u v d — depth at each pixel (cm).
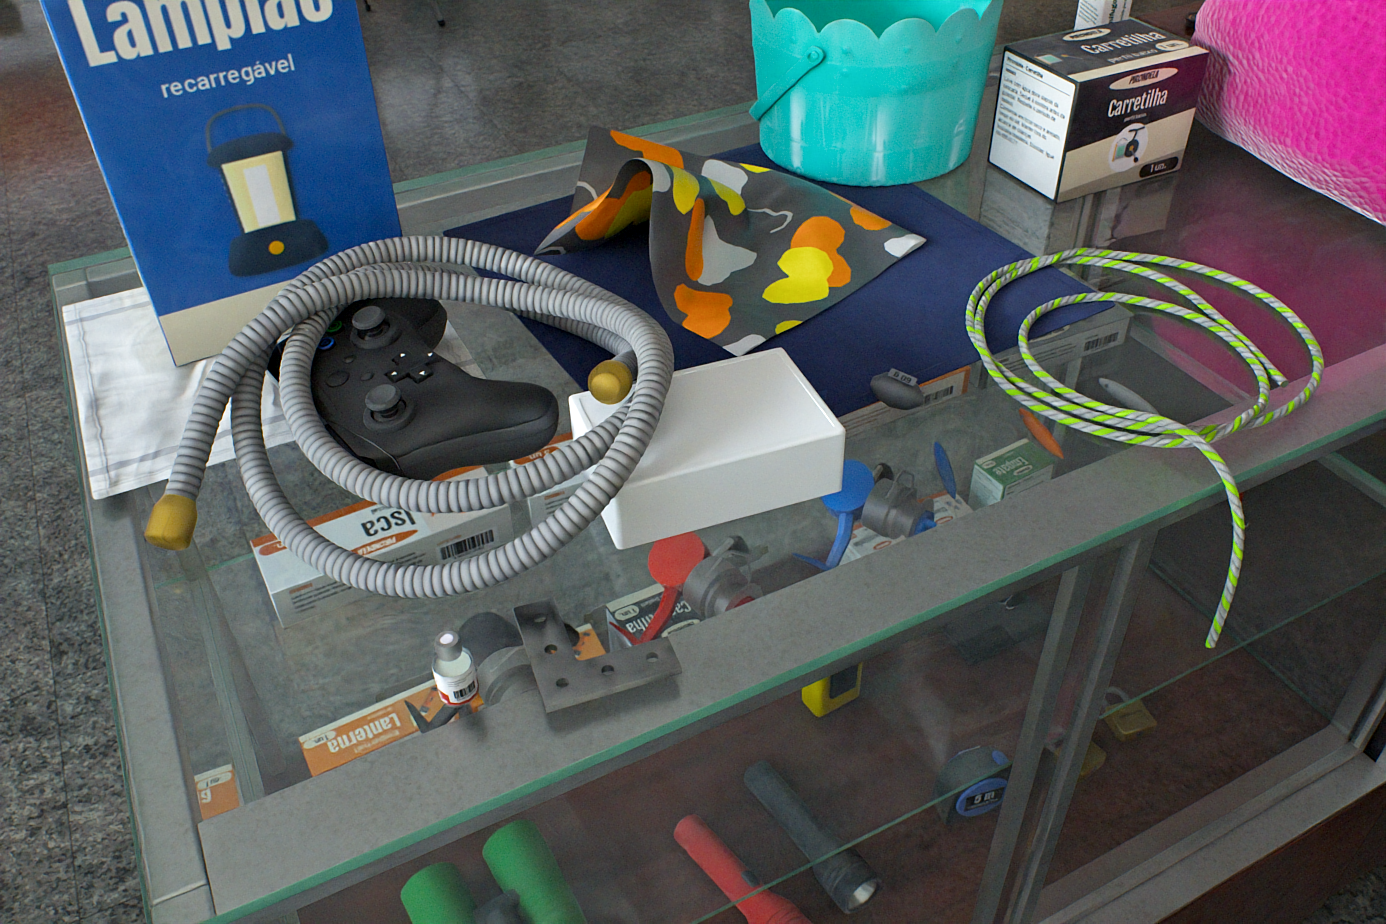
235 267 66.3
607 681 48.4
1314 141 76.2
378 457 54.9
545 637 50.3
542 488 52.5
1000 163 85.8
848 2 92.2
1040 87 79.5
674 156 83.2
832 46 77.3
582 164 81.2
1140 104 79.8
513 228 80.4
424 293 62.6
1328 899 136.2
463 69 352.8
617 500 53.1
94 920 137.5
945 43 77.6
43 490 200.5
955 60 78.9
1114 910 99.6
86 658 170.0
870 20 93.0
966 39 78.6
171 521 54.0
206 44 59.0
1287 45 75.4
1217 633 62.3
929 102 80.2
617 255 77.1
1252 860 102.9
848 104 79.8
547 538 50.9
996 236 78.1
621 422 54.1
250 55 60.4
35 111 335.7
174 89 59.4
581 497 51.2
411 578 51.7
